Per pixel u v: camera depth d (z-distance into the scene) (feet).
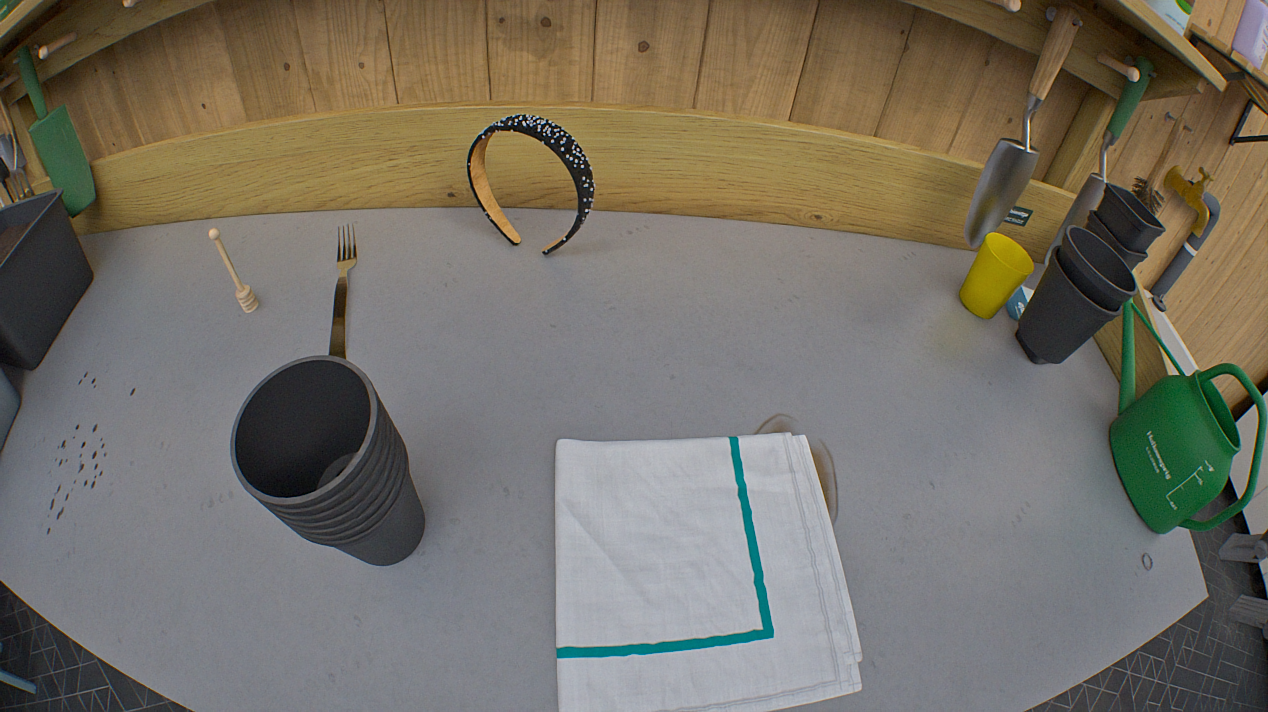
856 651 1.000
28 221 1.192
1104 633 0.971
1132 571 1.099
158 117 1.546
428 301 1.595
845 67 1.718
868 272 1.920
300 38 1.478
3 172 1.177
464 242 1.801
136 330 1.357
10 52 0.717
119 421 1.108
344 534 0.778
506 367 1.456
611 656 0.967
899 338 1.695
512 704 0.883
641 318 1.632
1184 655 3.052
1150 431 1.223
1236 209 1.926
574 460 1.257
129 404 1.158
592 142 1.754
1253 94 1.140
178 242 1.700
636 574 1.096
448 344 1.489
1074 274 1.116
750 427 1.403
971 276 1.795
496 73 1.724
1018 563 1.150
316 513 0.702
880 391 1.529
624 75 1.766
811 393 1.500
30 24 0.750
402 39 1.568
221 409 1.226
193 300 1.490
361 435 0.987
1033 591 1.089
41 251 1.087
